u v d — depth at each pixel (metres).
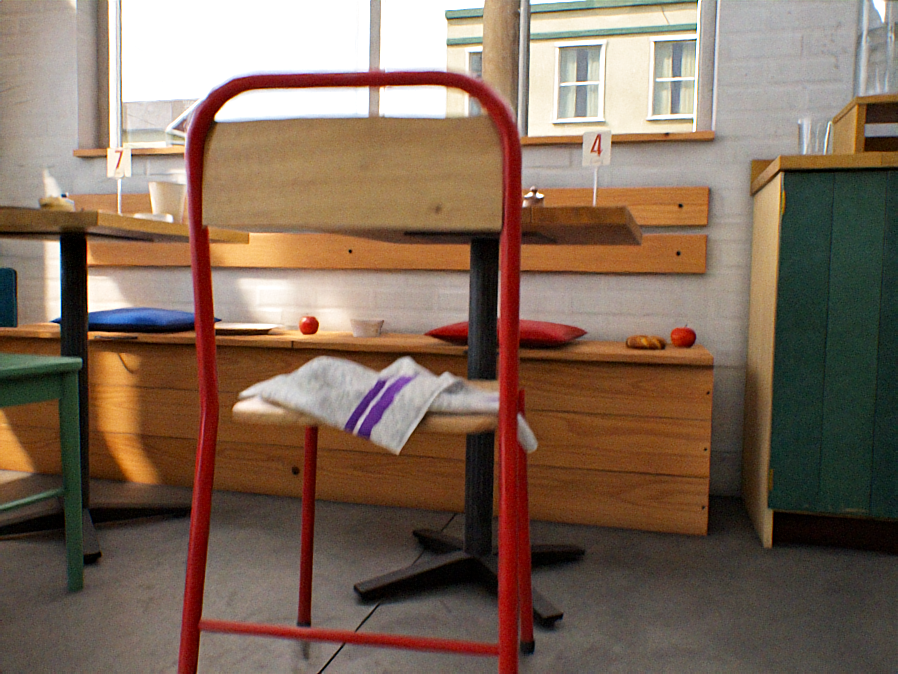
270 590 1.525
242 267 2.665
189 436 2.266
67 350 1.819
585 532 1.927
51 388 1.442
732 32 2.231
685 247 2.271
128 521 1.944
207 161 0.870
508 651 0.851
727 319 2.278
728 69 2.239
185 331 2.429
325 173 0.834
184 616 0.909
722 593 1.554
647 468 1.942
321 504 2.127
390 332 2.543
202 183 0.873
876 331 1.735
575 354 1.947
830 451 1.773
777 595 1.549
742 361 2.274
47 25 2.806
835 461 1.772
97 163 2.786
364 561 1.695
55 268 2.856
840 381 1.760
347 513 2.048
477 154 0.822
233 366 2.217
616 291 2.353
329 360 0.985
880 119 2.026
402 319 2.530
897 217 1.712
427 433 2.082
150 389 2.291
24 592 1.492
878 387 1.741
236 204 0.863
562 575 1.635
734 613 1.458
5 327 2.445
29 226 1.526
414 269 2.487
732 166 2.251
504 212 0.826
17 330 2.369
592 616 1.433
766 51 2.211
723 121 2.250
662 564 1.712
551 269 2.373
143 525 1.914
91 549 1.661
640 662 1.259
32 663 1.217
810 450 1.784
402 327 2.532
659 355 1.896
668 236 2.282
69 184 2.821
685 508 1.924
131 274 2.777
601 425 1.965
